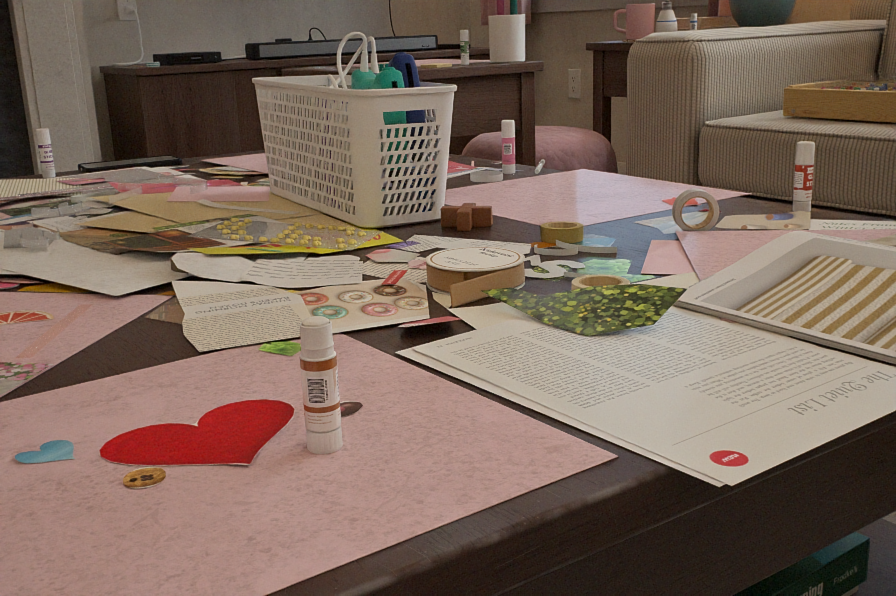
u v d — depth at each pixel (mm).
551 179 1378
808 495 654
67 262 953
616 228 1053
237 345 706
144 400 613
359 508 467
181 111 3374
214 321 769
